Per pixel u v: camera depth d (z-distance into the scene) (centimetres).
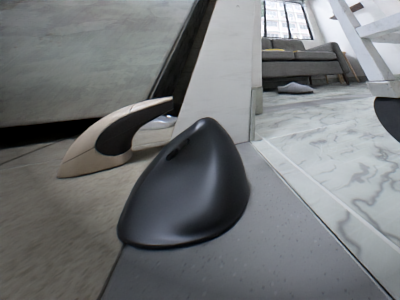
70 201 12.4
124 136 18.9
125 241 8.7
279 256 7.6
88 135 18.0
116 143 18.2
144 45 43.9
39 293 6.8
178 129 20.9
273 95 89.1
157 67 41.2
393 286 6.3
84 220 10.4
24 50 34.2
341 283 6.5
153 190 11.0
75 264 7.8
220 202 9.8
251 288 6.5
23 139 30.8
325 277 6.7
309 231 8.7
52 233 9.6
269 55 132.0
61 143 26.9
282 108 46.9
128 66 39.0
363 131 23.7
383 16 125.8
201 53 29.5
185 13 56.7
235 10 41.2
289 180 13.3
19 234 9.7
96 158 16.9
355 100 53.4
